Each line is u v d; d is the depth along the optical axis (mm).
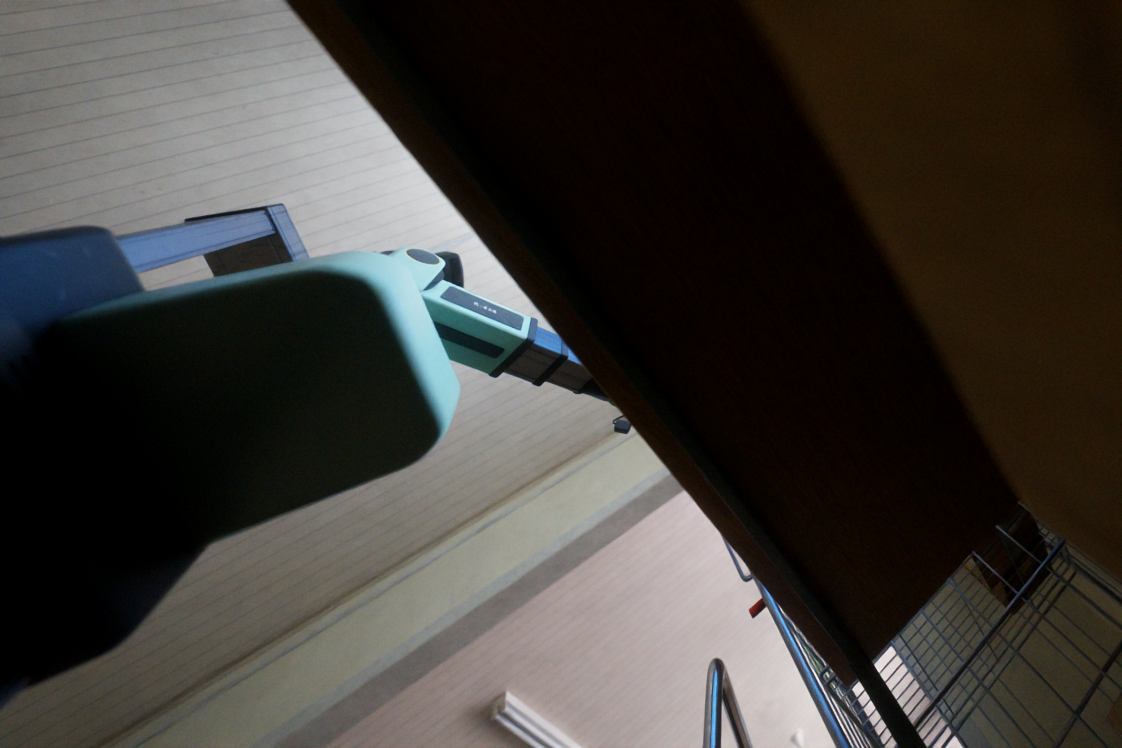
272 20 1808
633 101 417
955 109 83
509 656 2475
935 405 665
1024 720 1098
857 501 606
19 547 275
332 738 1648
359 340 399
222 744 1635
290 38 1837
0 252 306
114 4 1615
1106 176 69
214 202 1779
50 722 1704
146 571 327
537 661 2549
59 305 329
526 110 376
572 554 2004
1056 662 1176
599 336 377
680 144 442
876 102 100
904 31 81
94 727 1759
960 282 121
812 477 564
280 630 2000
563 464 2501
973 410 173
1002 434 166
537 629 2533
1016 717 1107
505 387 2338
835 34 96
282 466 383
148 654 1811
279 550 1972
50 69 1562
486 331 595
